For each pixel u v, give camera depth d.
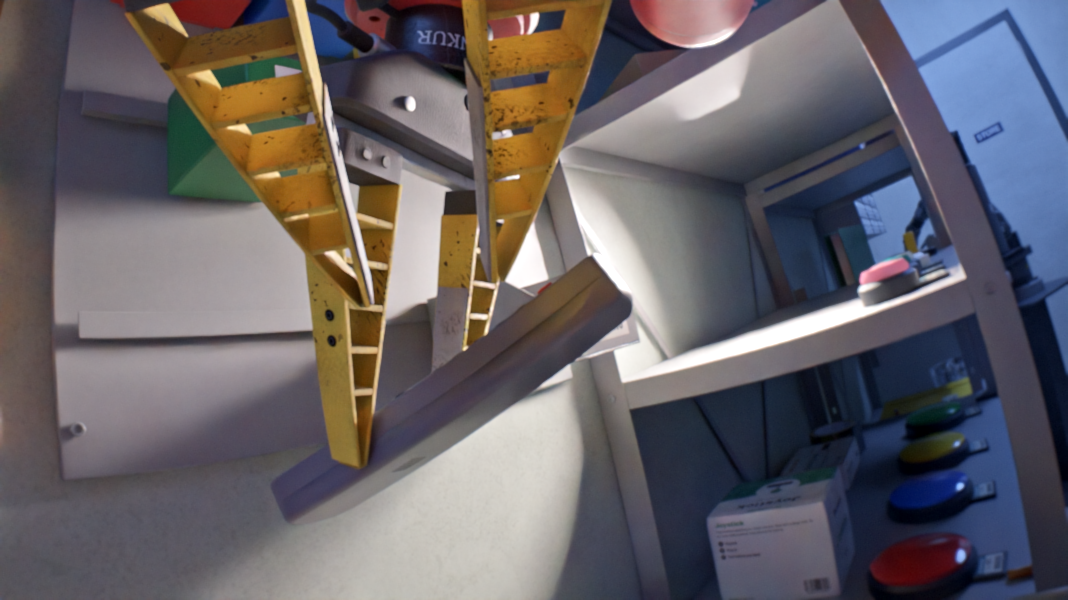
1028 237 2.126
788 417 0.991
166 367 0.336
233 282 0.395
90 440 0.285
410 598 0.368
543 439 0.533
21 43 0.367
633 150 0.871
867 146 1.101
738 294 1.040
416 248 0.525
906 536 0.477
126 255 0.351
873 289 0.458
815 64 0.702
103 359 0.312
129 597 0.260
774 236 1.394
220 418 0.343
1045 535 0.250
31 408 0.279
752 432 0.851
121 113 0.382
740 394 0.873
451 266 0.269
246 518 0.329
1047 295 1.318
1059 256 1.973
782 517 0.503
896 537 0.488
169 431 0.318
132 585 0.265
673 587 0.555
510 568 0.436
